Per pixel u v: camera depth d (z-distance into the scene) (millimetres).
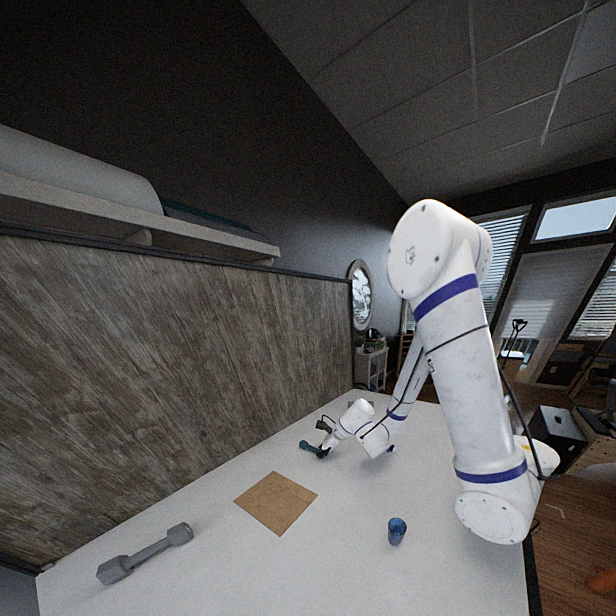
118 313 566
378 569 562
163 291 628
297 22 1152
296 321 1089
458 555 588
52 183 635
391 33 1213
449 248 318
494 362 387
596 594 1089
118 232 863
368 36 1219
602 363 2909
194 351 742
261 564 582
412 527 666
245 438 1037
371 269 2869
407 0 1084
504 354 3423
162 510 753
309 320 1164
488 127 1880
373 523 683
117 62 822
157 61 901
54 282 472
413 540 629
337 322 1380
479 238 374
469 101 1633
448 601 497
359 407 758
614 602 1058
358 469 915
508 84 1516
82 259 494
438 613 478
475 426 413
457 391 406
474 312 357
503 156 2254
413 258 350
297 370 1201
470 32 1216
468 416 413
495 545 609
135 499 725
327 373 1456
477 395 392
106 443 622
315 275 1087
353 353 1639
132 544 644
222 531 674
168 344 675
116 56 816
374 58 1327
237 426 979
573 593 1096
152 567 584
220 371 839
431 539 630
